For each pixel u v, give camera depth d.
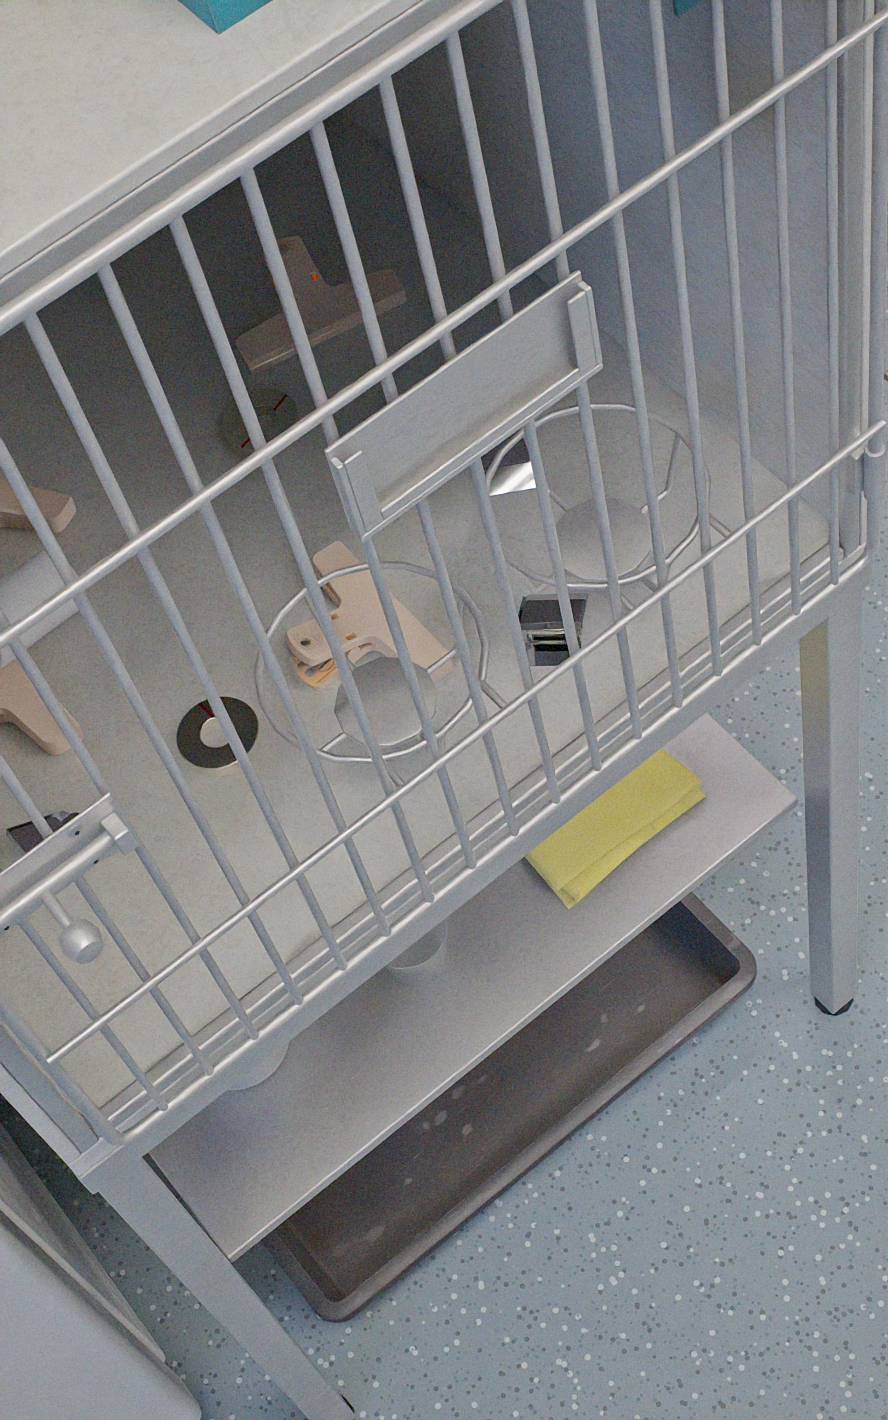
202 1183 1.535
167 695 1.333
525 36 0.807
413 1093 1.547
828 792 1.564
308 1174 1.527
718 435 1.375
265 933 1.124
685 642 1.298
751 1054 1.917
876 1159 1.852
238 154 0.755
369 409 1.428
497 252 0.880
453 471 0.942
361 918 1.221
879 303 1.105
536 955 1.589
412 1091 1.548
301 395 1.443
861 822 2.019
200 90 0.760
